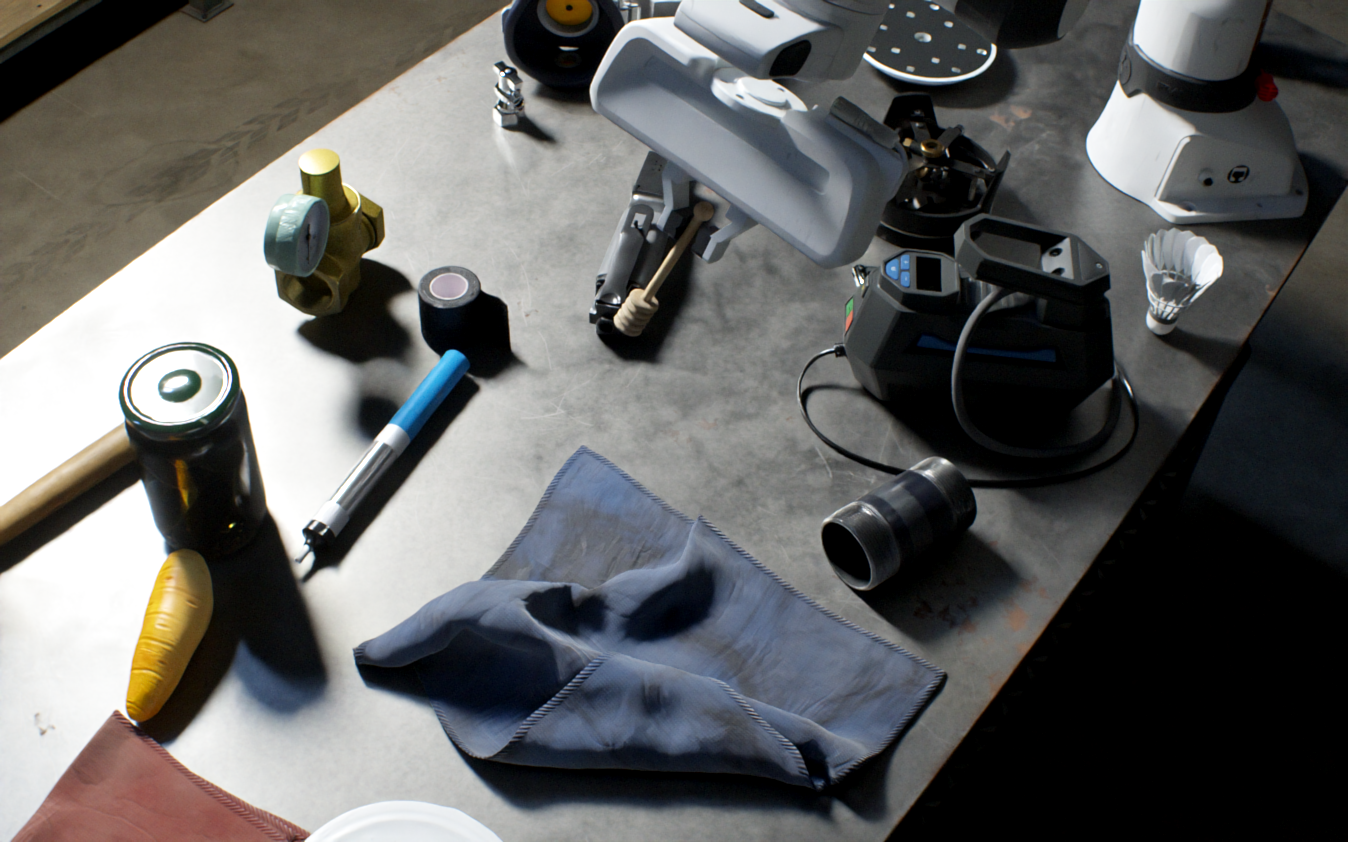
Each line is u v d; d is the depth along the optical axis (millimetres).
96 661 1108
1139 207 1479
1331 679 2157
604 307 1308
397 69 2972
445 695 1103
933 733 1102
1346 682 2154
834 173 946
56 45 3013
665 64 992
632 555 1189
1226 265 1432
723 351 1331
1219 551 2303
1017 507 1236
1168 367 1342
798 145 954
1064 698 2130
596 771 1073
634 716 1060
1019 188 1486
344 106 2894
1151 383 1329
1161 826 2002
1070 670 2160
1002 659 1144
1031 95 1584
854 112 943
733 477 1245
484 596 1088
